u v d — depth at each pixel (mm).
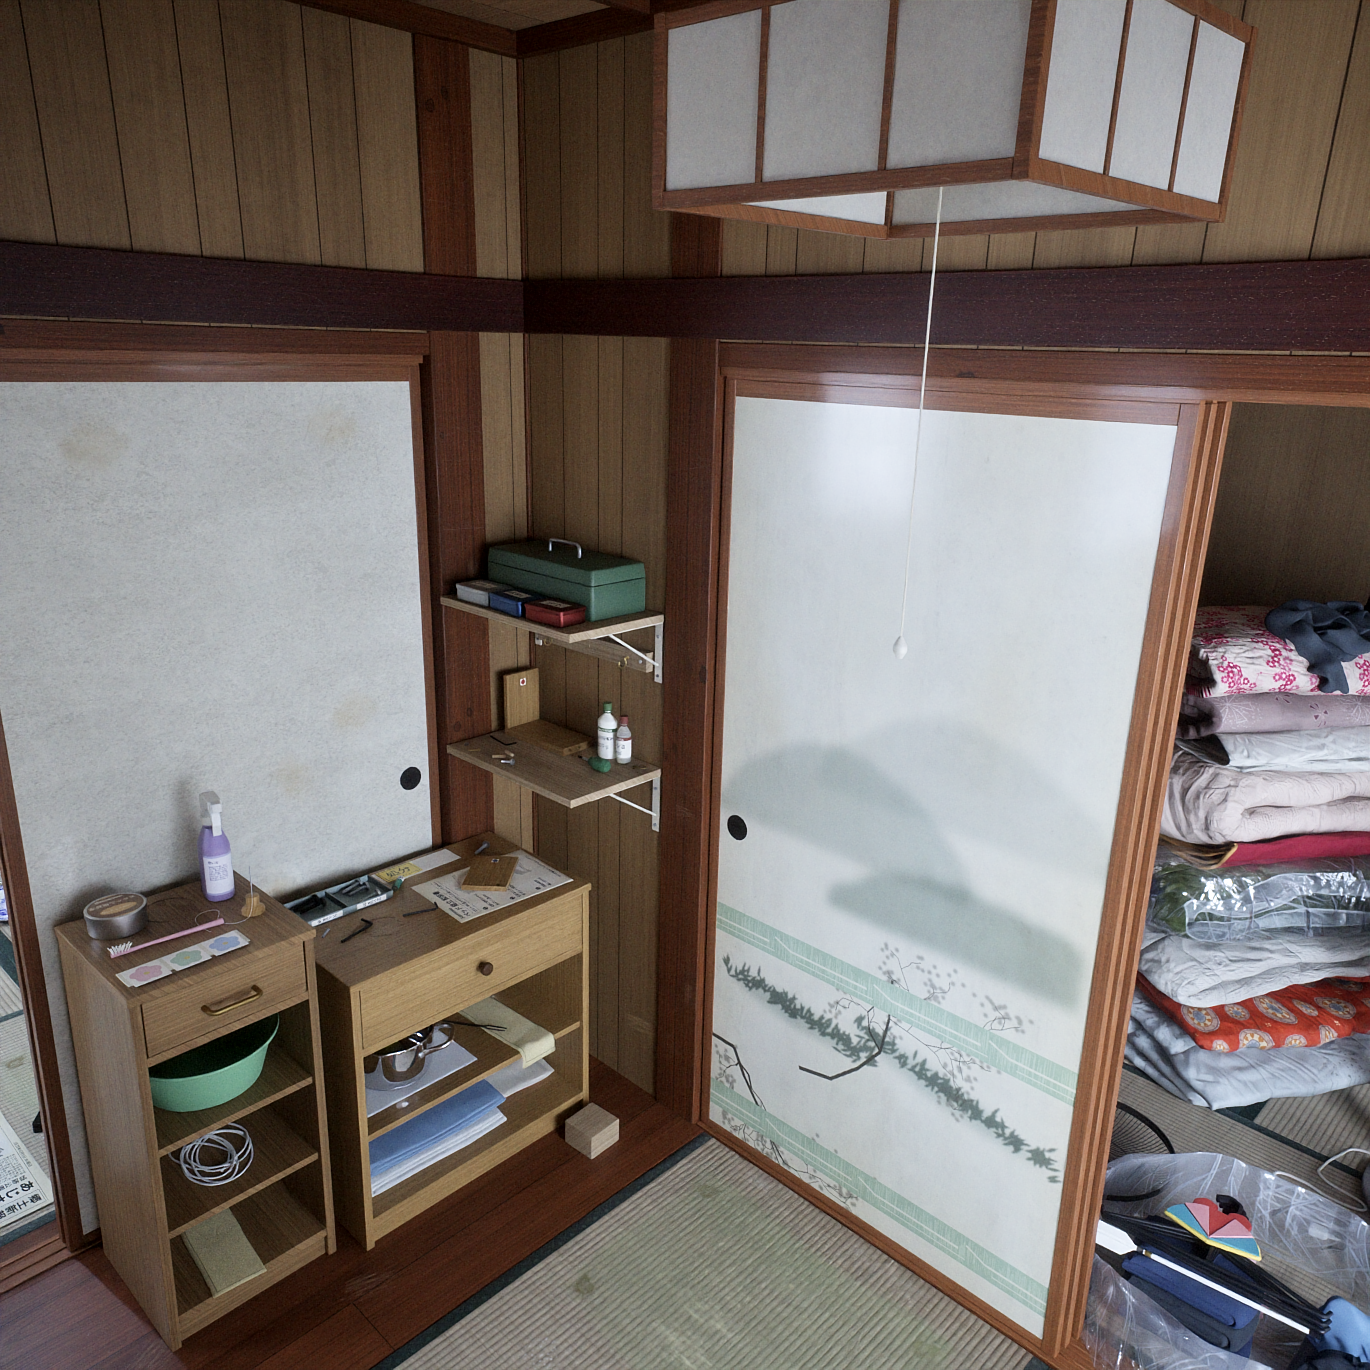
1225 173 957
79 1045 2128
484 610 2413
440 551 2505
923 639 1990
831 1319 2180
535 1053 2545
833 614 2118
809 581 2142
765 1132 2550
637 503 2405
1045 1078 1999
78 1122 2247
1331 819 2858
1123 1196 2424
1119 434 1680
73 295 1863
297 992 2100
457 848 2693
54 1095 2198
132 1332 2126
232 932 2063
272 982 2056
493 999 2720
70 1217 2280
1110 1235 2182
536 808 2895
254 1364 2064
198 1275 2165
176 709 2195
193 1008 1954
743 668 2308
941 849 2054
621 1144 2624
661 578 2400
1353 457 3829
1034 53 714
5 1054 2906
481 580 2520
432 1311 2176
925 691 2009
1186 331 1552
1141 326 1591
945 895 2069
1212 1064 2762
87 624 2043
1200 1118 2777
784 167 864
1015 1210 2105
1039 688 1853
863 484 2013
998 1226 2140
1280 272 1461
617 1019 2832
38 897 2092
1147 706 1731
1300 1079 2739
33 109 1790
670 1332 2142
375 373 2338
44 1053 2165
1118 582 1725
